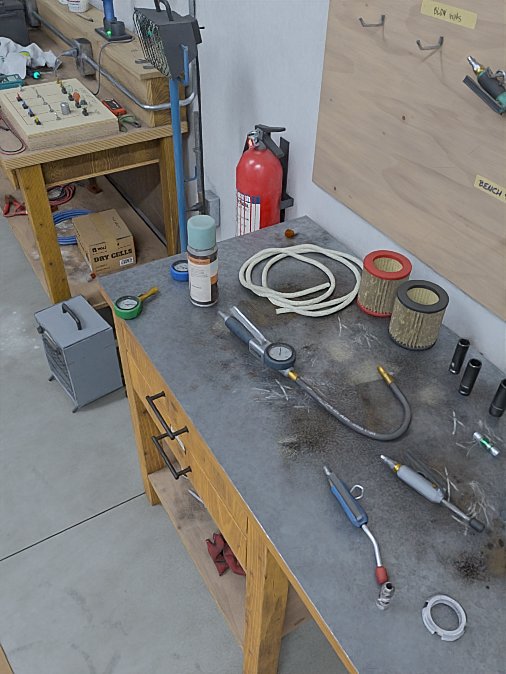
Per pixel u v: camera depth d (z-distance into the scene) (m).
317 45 1.380
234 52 1.708
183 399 1.108
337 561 0.877
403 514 0.938
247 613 1.279
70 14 2.393
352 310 1.317
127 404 2.275
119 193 3.053
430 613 0.816
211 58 1.837
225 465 1.000
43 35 2.789
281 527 0.916
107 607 1.700
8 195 3.010
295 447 1.031
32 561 1.797
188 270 1.276
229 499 1.097
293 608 1.410
